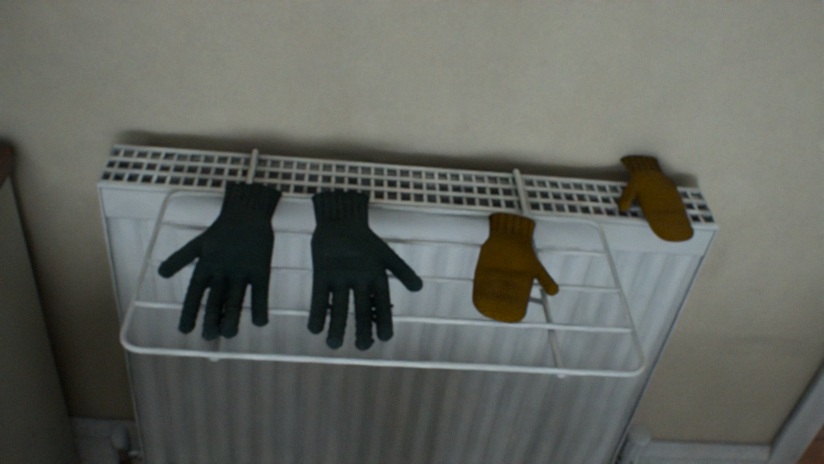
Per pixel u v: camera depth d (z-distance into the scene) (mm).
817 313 1315
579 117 1056
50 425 1263
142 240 1002
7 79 983
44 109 1012
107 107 1015
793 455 1550
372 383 1193
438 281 864
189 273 1034
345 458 1306
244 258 820
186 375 1164
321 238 859
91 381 1340
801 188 1148
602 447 1313
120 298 1062
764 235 1202
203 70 989
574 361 1175
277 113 1032
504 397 1228
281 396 1203
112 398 1369
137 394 1186
